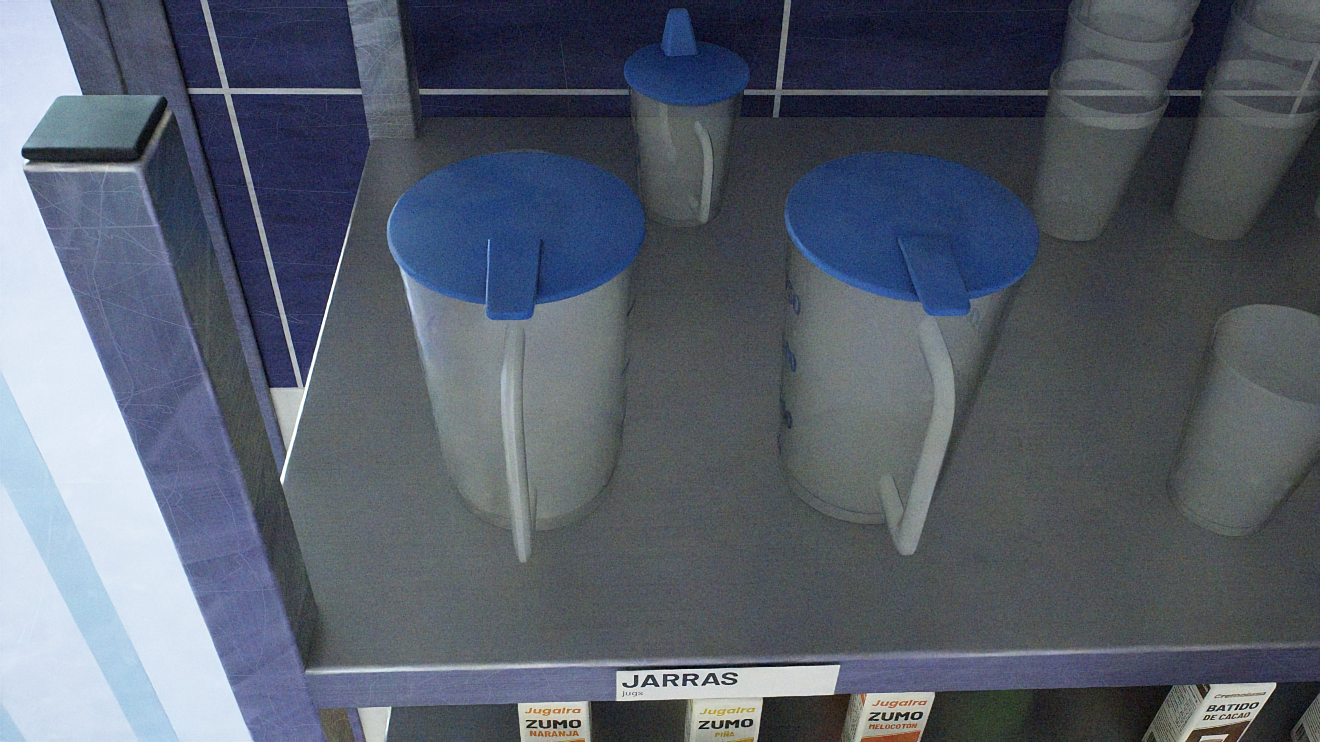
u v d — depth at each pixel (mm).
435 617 522
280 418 1177
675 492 583
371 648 509
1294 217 786
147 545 2258
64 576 2197
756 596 536
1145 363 668
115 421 2508
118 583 2188
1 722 1967
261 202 1003
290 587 477
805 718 872
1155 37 940
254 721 522
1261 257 750
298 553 490
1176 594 544
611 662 508
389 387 634
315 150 971
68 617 2128
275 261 1046
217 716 1987
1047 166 826
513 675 509
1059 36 935
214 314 387
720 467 597
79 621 2123
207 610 466
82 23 875
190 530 433
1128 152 843
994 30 929
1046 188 804
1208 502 588
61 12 868
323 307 1084
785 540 562
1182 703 801
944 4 912
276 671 497
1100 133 863
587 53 924
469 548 552
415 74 822
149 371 379
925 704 760
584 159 815
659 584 540
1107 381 655
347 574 539
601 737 855
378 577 538
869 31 924
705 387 642
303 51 911
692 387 641
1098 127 869
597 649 512
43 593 2166
